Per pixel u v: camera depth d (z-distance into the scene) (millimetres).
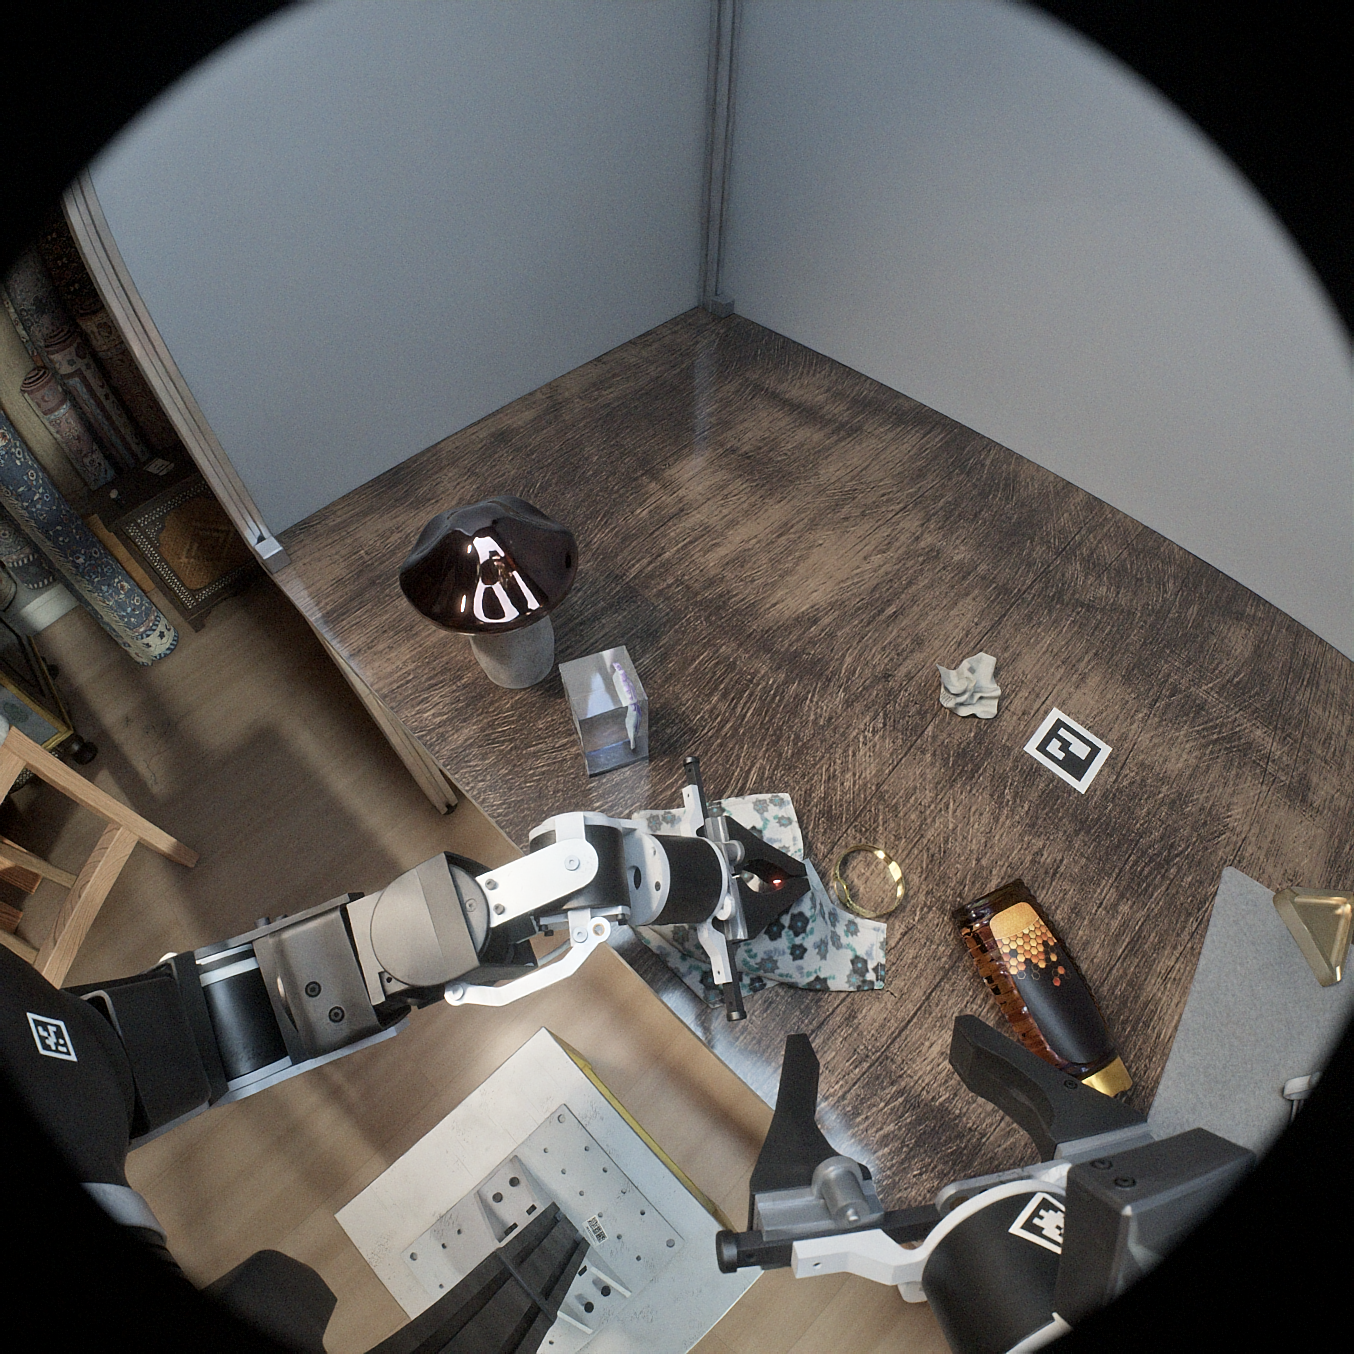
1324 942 517
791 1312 949
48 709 1355
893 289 889
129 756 1502
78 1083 167
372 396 793
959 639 723
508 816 605
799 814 608
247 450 715
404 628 726
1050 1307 141
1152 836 594
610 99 761
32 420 1320
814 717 666
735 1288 634
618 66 736
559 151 762
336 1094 1127
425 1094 1134
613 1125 727
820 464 886
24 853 1121
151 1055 229
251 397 683
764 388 985
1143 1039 494
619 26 699
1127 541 816
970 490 862
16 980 174
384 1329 915
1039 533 819
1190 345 667
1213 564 793
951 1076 486
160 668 1648
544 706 671
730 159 925
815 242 926
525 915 407
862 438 920
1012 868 579
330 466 808
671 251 1002
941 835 597
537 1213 615
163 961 293
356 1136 1089
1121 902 559
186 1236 963
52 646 1688
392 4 522
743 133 887
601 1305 612
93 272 477
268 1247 974
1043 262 730
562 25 654
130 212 489
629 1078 1158
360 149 603
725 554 792
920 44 656
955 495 856
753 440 914
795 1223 194
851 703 676
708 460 889
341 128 577
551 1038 779
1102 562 793
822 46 731
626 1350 598
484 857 1386
